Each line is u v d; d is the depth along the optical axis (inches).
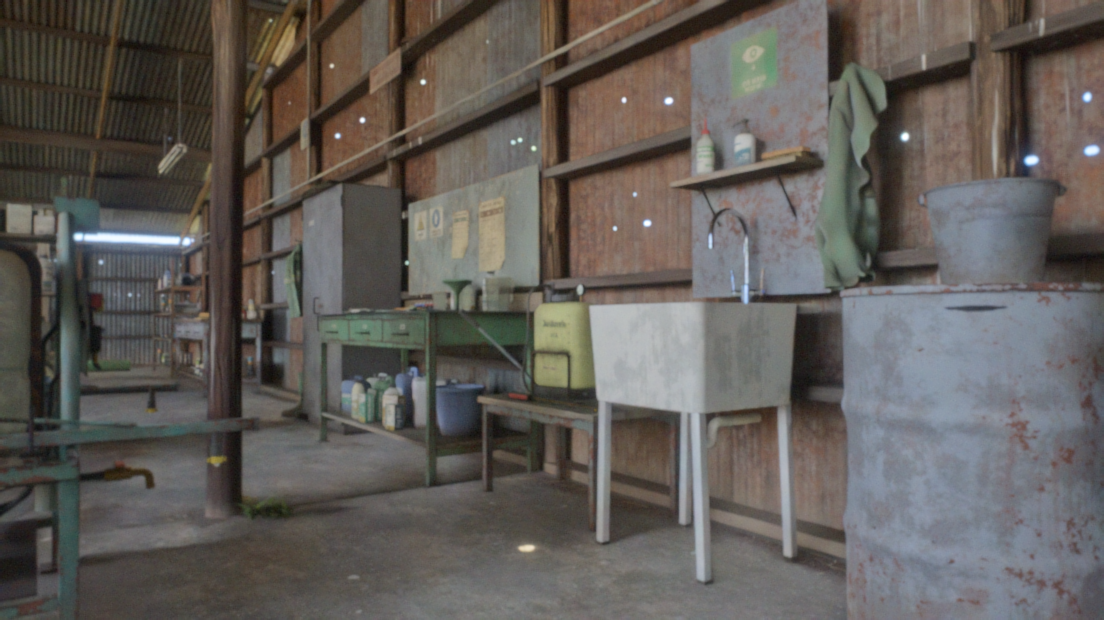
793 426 114.05
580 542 108.05
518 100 170.79
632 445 145.27
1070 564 60.51
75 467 69.64
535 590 88.83
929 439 64.12
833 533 104.85
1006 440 61.24
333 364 216.90
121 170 446.38
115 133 405.98
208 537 111.32
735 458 123.27
